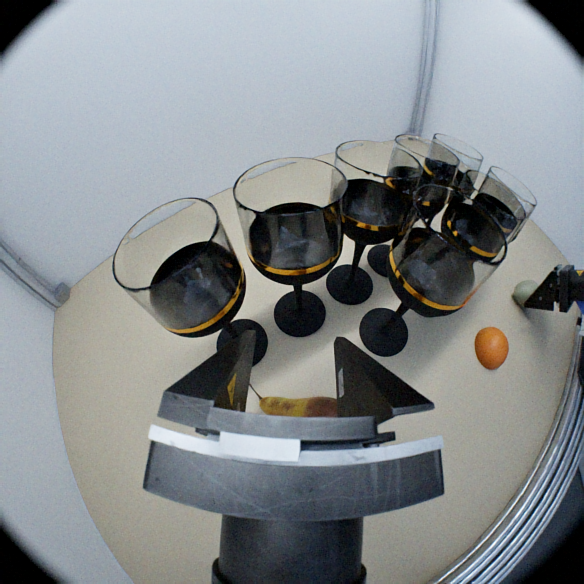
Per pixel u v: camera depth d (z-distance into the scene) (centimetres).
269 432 5.3
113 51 12.5
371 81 44.0
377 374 9.2
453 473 17.3
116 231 41.1
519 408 19.2
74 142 20.9
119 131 26.2
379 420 7.0
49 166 19.7
